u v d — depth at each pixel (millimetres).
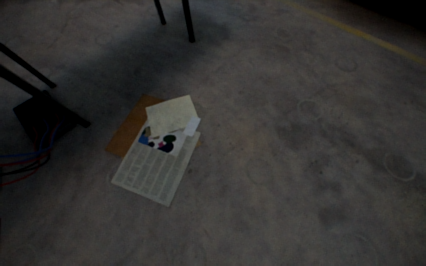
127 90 951
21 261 611
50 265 606
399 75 970
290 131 824
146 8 1301
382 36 1120
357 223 649
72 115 752
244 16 1238
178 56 1065
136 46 1112
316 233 637
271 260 603
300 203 683
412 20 1189
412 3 1279
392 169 736
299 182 719
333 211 668
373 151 774
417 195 690
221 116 868
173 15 1256
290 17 1225
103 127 849
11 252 624
